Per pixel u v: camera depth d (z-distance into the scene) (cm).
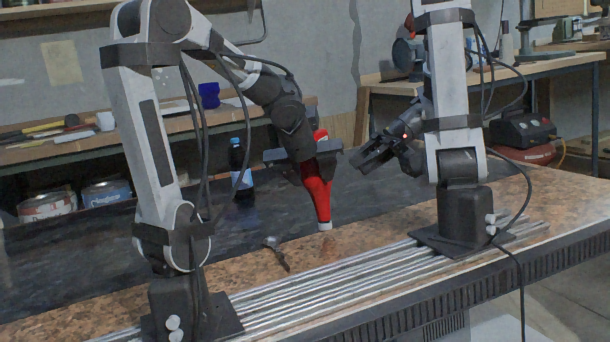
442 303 70.1
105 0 182.5
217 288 80.2
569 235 81.5
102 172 204.4
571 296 185.2
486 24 277.1
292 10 234.0
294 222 105.4
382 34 254.0
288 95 73.8
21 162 152.9
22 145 158.6
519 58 259.8
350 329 64.4
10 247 116.0
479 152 75.2
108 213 132.8
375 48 254.0
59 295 85.9
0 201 187.1
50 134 177.3
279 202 120.8
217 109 186.4
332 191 123.5
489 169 122.9
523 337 72.6
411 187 117.6
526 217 85.7
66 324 75.4
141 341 64.0
